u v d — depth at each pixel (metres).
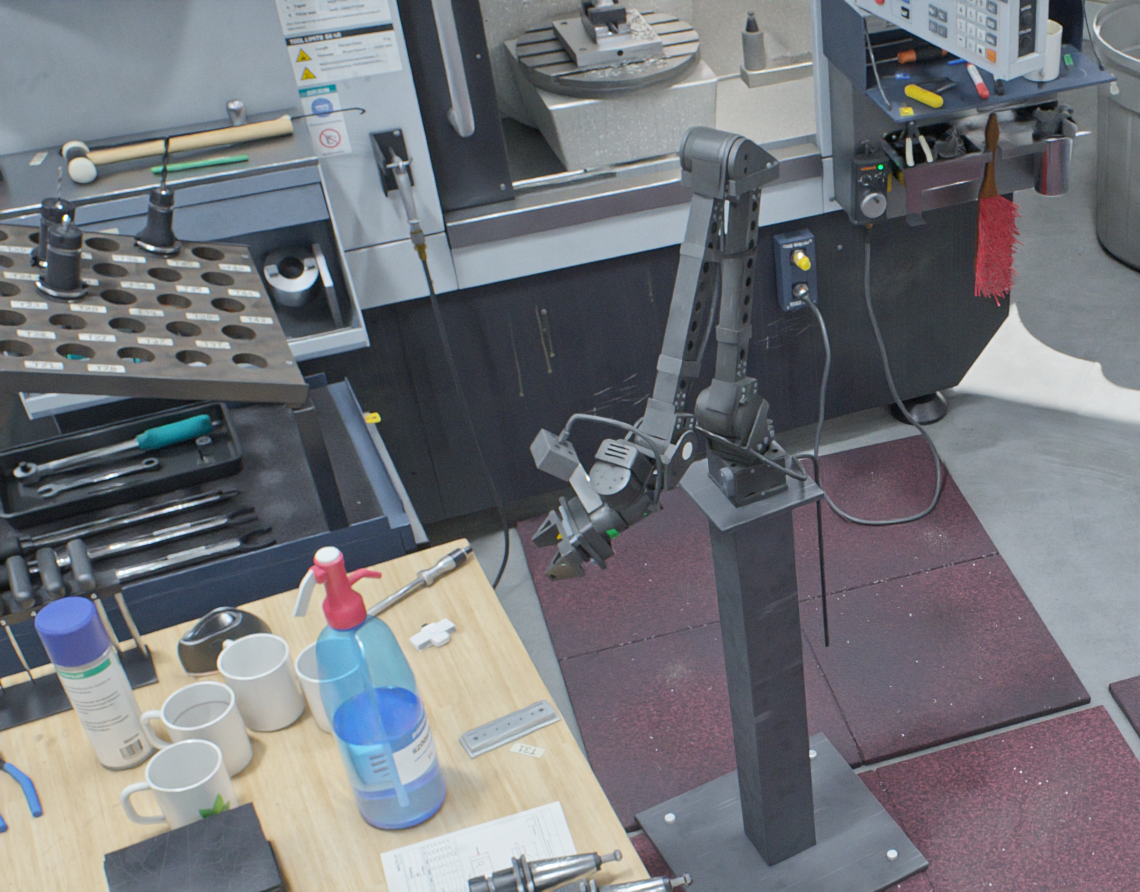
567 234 3.417
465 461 3.639
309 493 2.636
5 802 2.011
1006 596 3.706
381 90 3.072
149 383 2.260
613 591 3.666
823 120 3.539
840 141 3.527
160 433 2.685
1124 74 4.450
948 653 3.559
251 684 2.057
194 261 2.561
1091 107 5.653
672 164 3.531
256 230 2.904
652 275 3.584
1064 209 5.104
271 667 2.143
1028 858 3.143
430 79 3.147
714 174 2.209
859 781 3.256
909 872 3.090
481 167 3.296
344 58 3.007
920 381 4.111
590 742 3.322
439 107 3.187
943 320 4.031
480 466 3.664
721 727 3.368
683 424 2.309
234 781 2.051
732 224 2.343
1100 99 4.632
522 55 3.669
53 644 1.918
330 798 2.036
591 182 3.469
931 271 3.927
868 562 3.775
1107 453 4.161
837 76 3.435
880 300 3.907
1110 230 4.816
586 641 3.542
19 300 2.306
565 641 3.540
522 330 3.516
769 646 2.754
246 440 2.734
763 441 2.511
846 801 3.215
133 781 2.044
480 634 2.266
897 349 4.018
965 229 3.901
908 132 3.461
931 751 3.369
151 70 2.870
